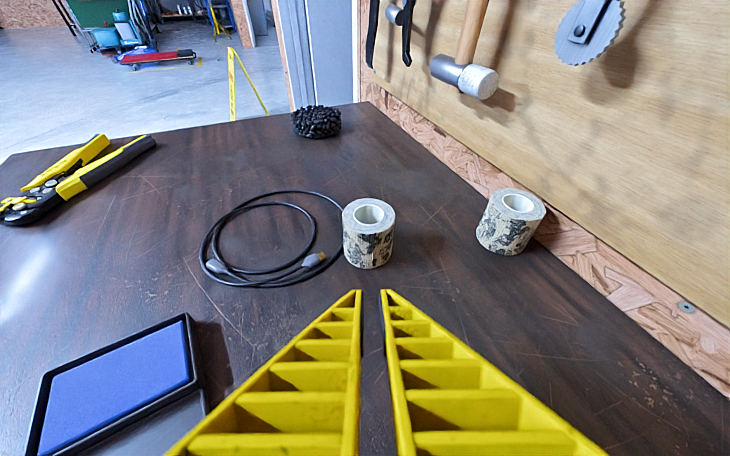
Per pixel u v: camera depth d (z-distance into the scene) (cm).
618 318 22.8
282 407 6.5
